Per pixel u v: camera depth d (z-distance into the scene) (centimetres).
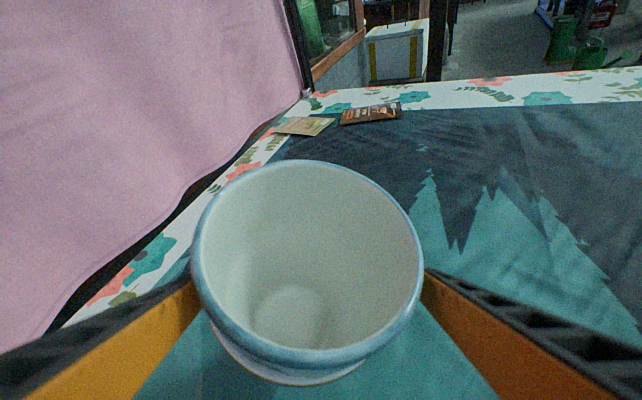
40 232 27.4
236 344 6.6
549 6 401.8
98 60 30.6
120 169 32.1
